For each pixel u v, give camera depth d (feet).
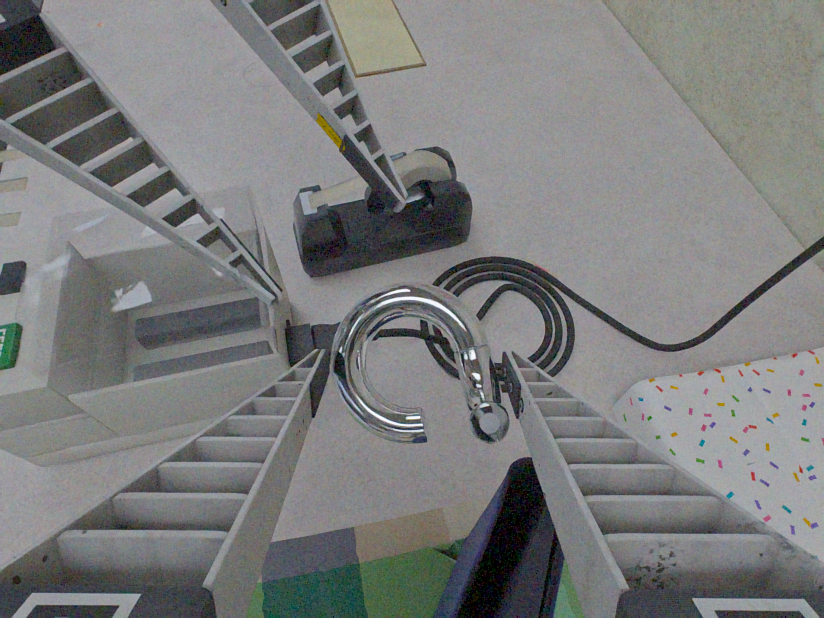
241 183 1.810
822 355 1.251
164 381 1.060
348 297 1.559
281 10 0.668
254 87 2.095
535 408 0.486
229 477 0.398
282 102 2.046
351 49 2.219
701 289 1.580
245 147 1.907
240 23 0.644
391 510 1.238
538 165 1.864
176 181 0.570
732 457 1.114
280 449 0.427
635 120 1.997
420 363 1.444
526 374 0.579
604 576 0.303
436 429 1.344
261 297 0.586
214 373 1.080
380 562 1.175
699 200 1.776
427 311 0.632
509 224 1.715
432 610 1.125
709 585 0.328
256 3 0.621
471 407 0.584
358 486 1.267
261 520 0.374
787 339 1.489
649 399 1.178
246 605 0.341
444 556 1.159
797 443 1.130
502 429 0.565
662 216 1.737
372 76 2.137
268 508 0.392
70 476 1.276
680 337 1.491
